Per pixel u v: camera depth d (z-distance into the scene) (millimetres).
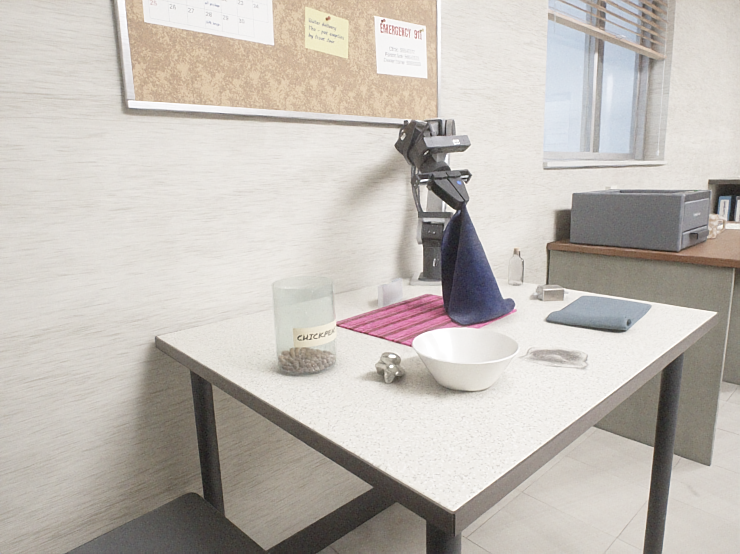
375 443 581
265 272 1183
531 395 691
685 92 2996
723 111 3601
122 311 976
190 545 781
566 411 642
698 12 2983
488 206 1760
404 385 737
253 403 723
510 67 1744
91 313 938
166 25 948
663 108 2847
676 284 1738
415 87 1422
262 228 1162
